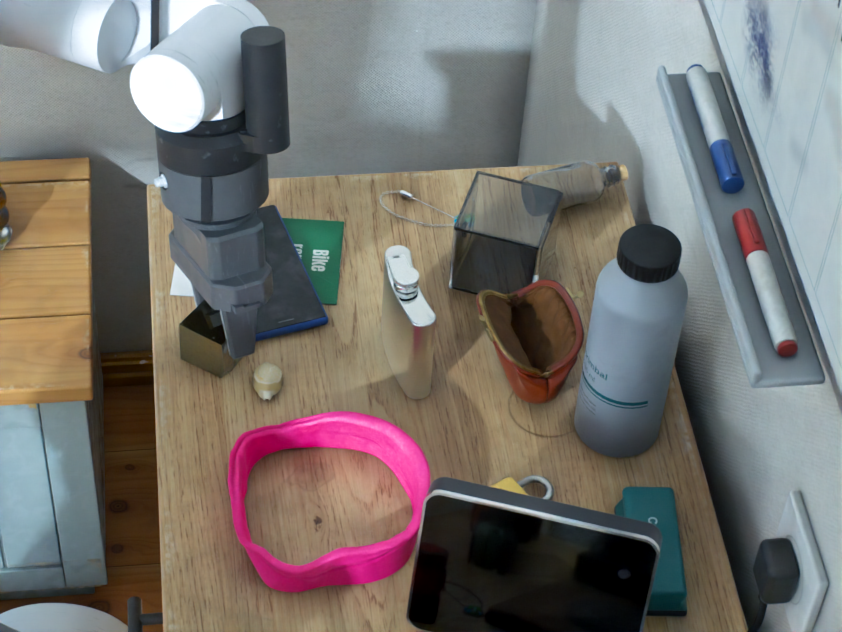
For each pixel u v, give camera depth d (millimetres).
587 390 1578
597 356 1540
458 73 2415
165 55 1449
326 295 1721
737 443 1579
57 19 1514
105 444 2677
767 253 1367
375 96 2427
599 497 1583
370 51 2372
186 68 1446
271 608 1495
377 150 2494
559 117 2243
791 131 1353
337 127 2457
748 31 1441
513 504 1417
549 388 1612
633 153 1885
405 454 1554
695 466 1610
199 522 1547
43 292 2253
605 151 2009
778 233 1437
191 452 1595
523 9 2353
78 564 2413
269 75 1479
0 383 2157
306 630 1483
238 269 1577
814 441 1381
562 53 2205
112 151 2441
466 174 1837
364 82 2408
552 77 2272
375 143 2485
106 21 1509
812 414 1382
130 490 2626
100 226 2534
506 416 1637
